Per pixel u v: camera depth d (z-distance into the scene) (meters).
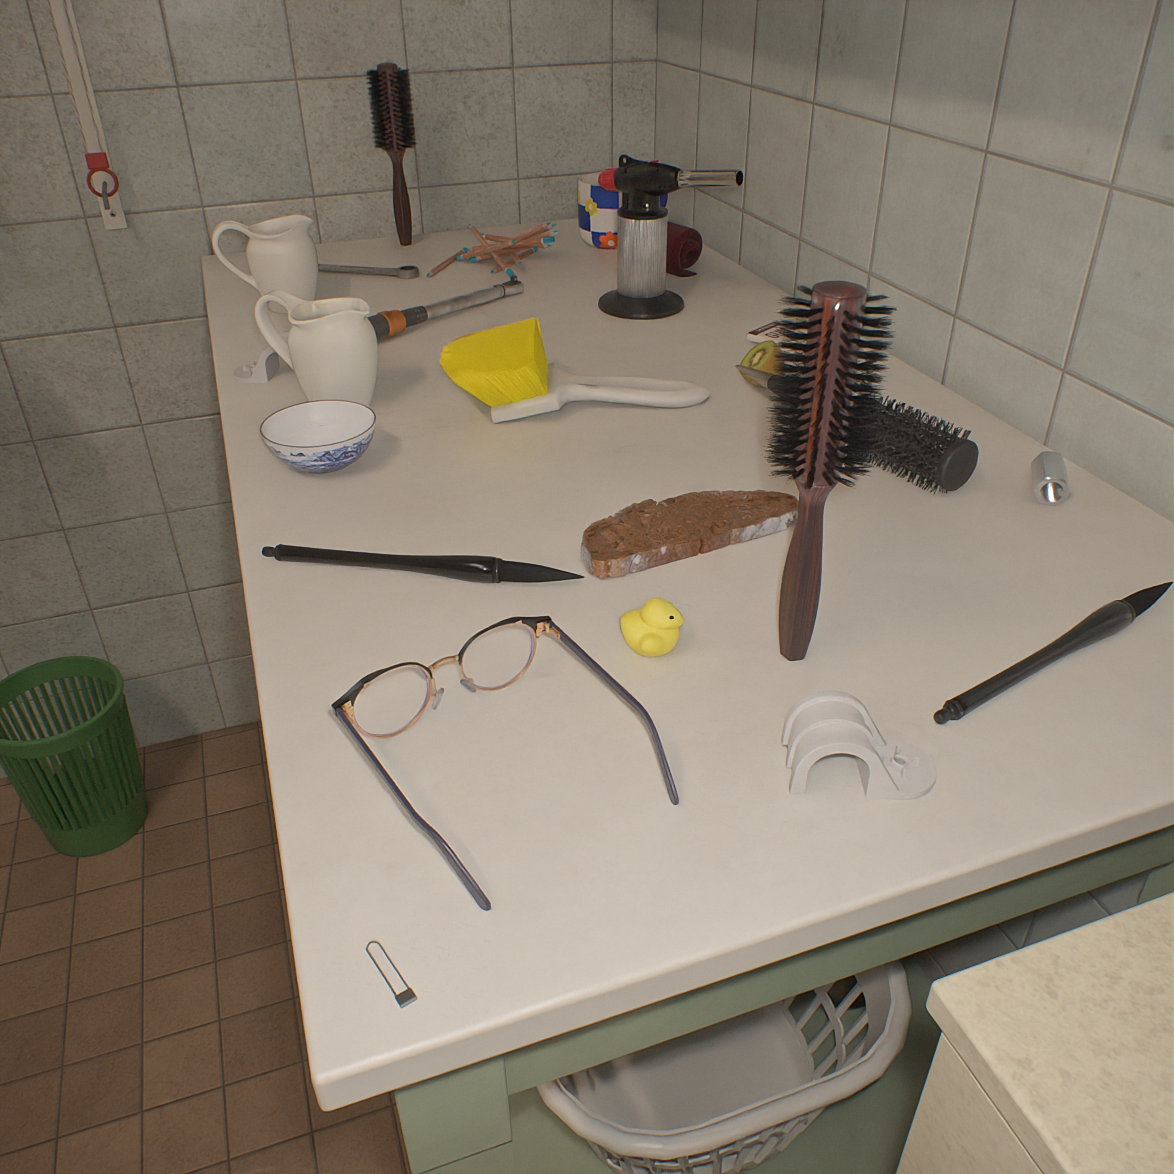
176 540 1.642
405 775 0.548
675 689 0.607
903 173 1.023
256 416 0.945
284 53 1.336
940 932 0.612
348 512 0.791
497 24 1.407
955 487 0.794
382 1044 0.417
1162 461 0.795
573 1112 0.816
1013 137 0.874
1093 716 0.584
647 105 1.537
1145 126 0.748
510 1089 0.539
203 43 1.299
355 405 0.876
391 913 0.472
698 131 1.425
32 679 1.592
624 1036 0.550
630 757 0.559
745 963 0.467
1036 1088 0.357
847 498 0.804
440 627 0.662
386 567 0.713
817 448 0.540
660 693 0.604
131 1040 1.344
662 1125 1.024
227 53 1.314
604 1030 0.540
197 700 1.814
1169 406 0.778
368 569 0.721
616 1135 0.800
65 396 1.467
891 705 0.594
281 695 0.605
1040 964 0.400
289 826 0.518
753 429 0.913
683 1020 0.563
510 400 0.916
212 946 1.469
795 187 1.218
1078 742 0.566
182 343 1.485
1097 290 0.821
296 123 1.385
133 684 1.752
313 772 0.550
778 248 1.283
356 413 0.877
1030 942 1.075
